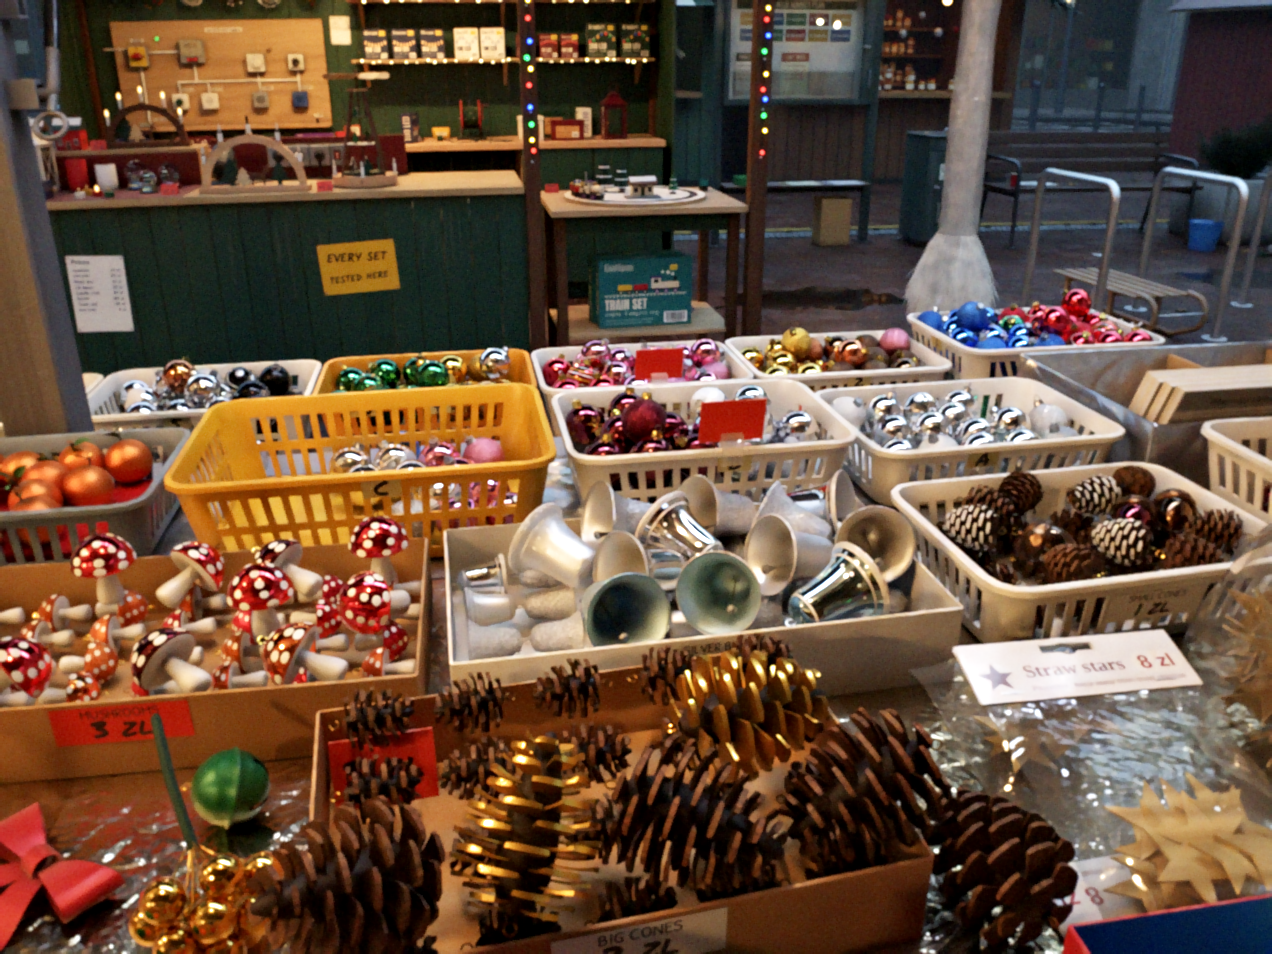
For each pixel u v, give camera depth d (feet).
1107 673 1.820
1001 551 2.586
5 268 2.785
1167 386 2.882
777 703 1.479
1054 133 25.497
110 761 1.825
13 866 1.583
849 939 1.449
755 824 1.339
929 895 1.570
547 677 1.749
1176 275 21.687
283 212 12.619
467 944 1.383
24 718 1.764
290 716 1.849
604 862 1.526
